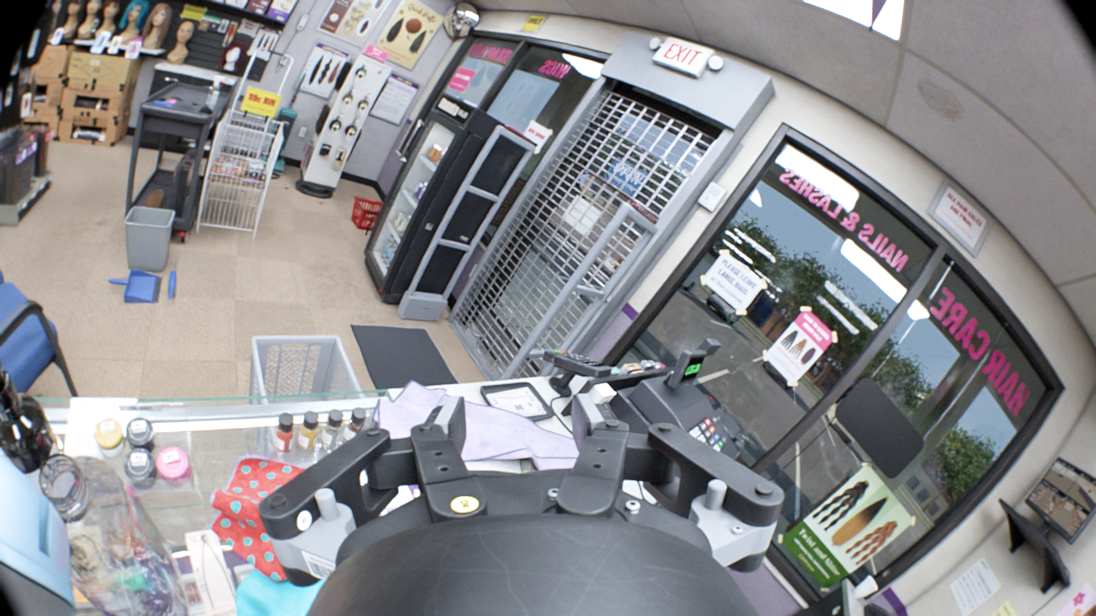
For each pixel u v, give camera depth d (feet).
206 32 4.895
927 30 1.481
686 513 0.329
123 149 4.487
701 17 4.595
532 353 5.732
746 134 5.157
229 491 1.037
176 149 6.204
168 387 3.081
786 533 4.820
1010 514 1.784
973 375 2.965
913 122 2.919
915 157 3.356
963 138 2.209
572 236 7.068
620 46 6.070
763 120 4.943
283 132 9.068
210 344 4.073
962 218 2.937
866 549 3.880
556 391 3.433
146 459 0.770
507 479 0.302
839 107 4.069
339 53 8.750
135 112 4.647
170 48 4.282
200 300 4.403
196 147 6.699
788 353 5.088
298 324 5.774
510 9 9.009
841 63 3.200
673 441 0.370
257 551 0.934
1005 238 2.430
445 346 8.231
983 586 1.730
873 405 4.038
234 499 0.959
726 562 0.238
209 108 3.728
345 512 0.256
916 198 3.448
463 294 8.803
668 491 0.378
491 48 9.950
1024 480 1.990
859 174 4.076
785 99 4.648
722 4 3.856
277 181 9.129
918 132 2.980
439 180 6.646
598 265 7.278
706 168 5.277
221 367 3.991
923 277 3.522
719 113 4.959
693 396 3.795
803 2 2.663
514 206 7.852
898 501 3.680
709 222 5.669
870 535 3.887
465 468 0.282
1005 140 1.521
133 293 3.281
